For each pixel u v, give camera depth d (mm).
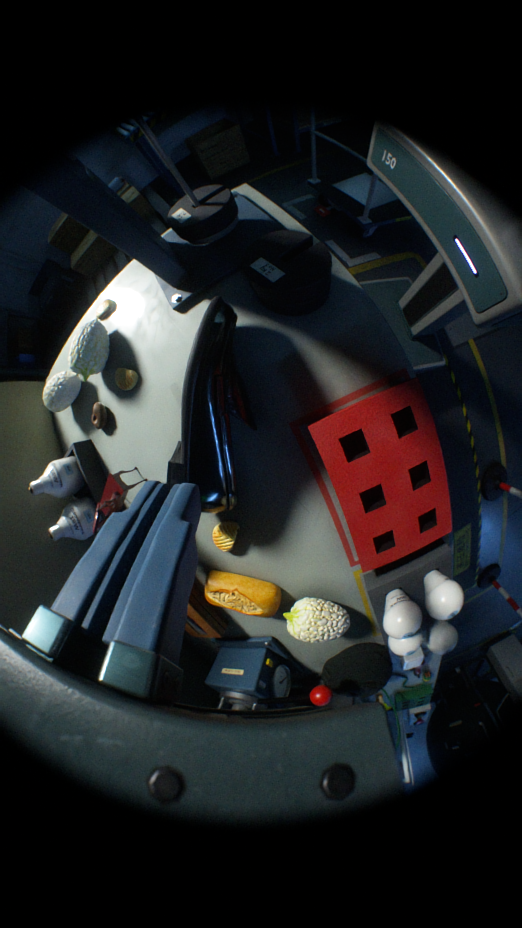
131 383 300
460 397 727
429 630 199
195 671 427
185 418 203
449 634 161
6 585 172
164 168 411
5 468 251
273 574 322
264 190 630
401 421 213
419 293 384
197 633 363
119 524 61
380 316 194
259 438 277
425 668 293
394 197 345
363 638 313
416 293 397
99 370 297
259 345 247
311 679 384
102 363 287
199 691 382
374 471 211
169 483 228
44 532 300
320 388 242
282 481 282
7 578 180
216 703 385
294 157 447
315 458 264
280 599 313
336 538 280
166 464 325
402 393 183
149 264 168
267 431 272
